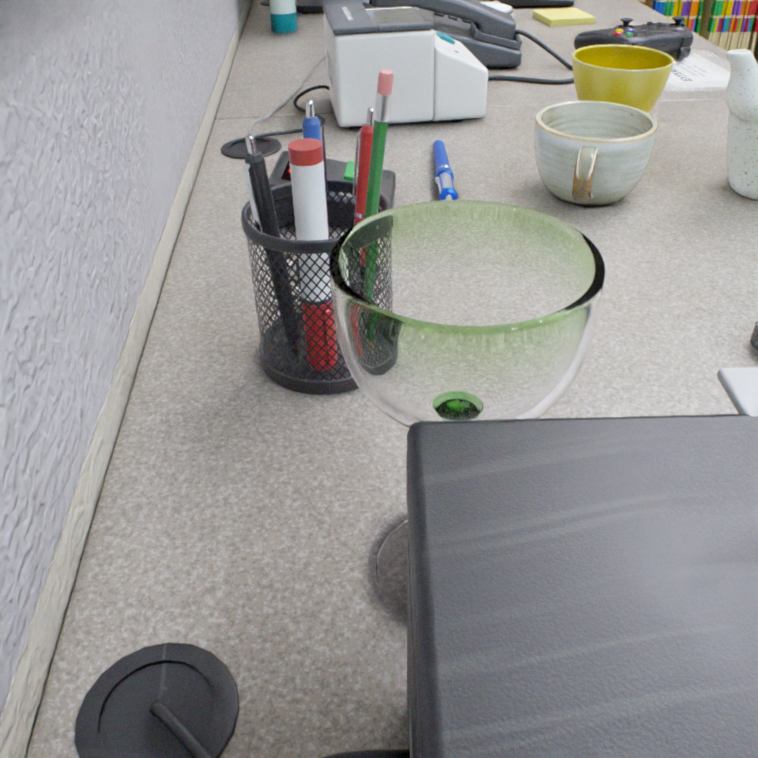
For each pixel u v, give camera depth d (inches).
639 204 25.04
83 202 15.21
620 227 23.69
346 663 11.76
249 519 14.22
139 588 12.98
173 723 10.54
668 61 29.71
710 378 17.38
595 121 26.00
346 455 15.58
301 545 13.69
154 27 22.51
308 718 11.04
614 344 18.55
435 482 7.48
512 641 6.02
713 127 31.04
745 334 18.79
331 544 13.70
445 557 6.72
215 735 10.75
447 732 5.43
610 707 5.55
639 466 7.59
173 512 14.40
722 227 23.59
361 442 15.89
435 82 30.58
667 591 6.36
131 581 13.10
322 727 10.92
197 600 12.76
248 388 17.45
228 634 12.22
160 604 12.71
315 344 16.39
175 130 24.91
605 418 8.22
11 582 10.89
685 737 5.34
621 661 5.85
